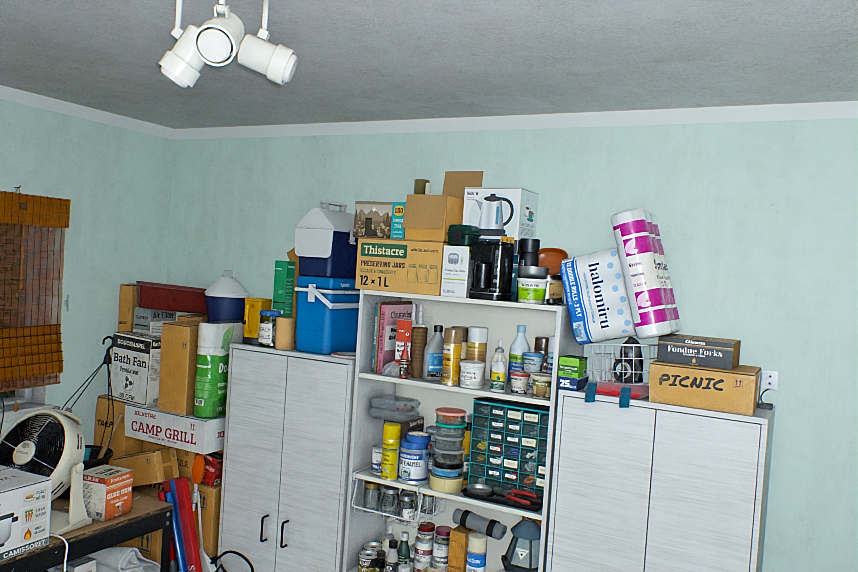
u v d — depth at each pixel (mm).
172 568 3011
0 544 2359
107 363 3110
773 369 2394
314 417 2869
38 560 2501
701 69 2058
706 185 2490
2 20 2037
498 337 2832
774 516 2392
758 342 2414
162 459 3105
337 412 2818
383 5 1714
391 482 2725
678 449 2234
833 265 2315
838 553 2308
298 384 2905
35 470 2631
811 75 2049
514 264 2665
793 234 2367
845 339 2299
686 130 2520
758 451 2131
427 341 2976
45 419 2741
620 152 2624
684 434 2225
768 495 2401
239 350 3048
